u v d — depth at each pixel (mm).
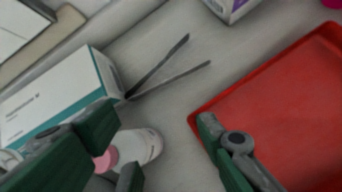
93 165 55
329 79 197
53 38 258
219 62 245
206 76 246
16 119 250
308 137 190
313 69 204
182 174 225
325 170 179
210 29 262
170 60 271
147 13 301
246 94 222
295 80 208
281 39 226
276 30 231
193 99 244
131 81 285
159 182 232
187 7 285
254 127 210
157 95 264
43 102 241
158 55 280
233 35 248
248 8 240
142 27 305
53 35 254
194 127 223
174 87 258
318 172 181
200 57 256
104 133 67
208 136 71
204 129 77
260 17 242
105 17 264
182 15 284
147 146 179
